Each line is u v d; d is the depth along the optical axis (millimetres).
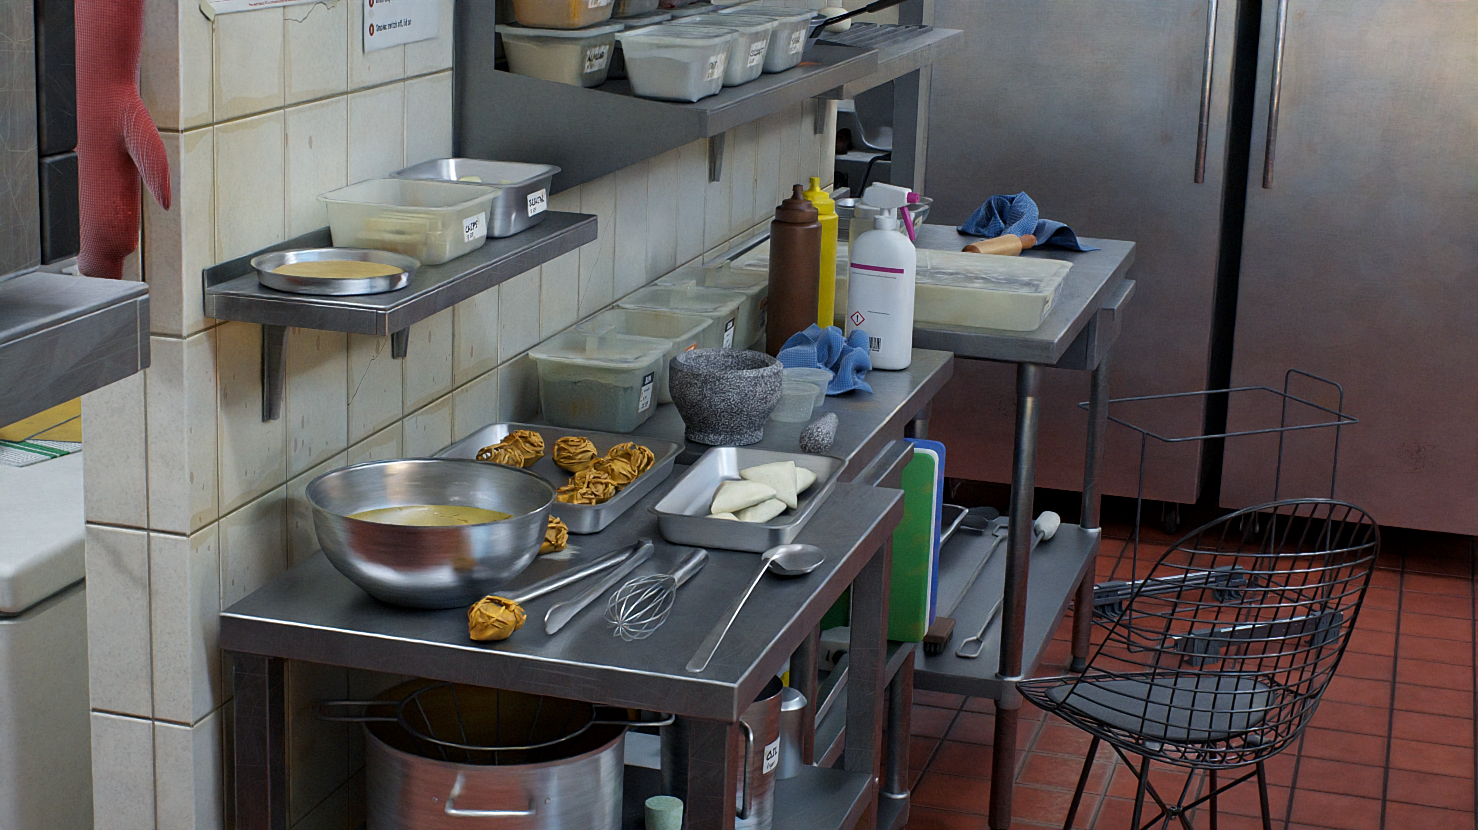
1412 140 5372
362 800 2895
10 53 998
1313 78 5402
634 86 2936
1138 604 5332
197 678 2456
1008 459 5796
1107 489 5745
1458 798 4312
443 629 2417
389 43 2741
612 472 2893
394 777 2513
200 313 2384
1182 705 3556
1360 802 4280
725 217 4152
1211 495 6228
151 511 2412
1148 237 5585
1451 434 5490
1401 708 4751
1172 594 5410
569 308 3431
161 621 2438
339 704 2614
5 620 2611
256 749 2475
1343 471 5578
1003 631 3949
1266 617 5280
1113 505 6102
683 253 3937
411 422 2925
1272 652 5051
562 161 2941
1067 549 4687
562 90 2921
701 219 4016
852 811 2930
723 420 3132
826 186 4838
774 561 2557
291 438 2611
